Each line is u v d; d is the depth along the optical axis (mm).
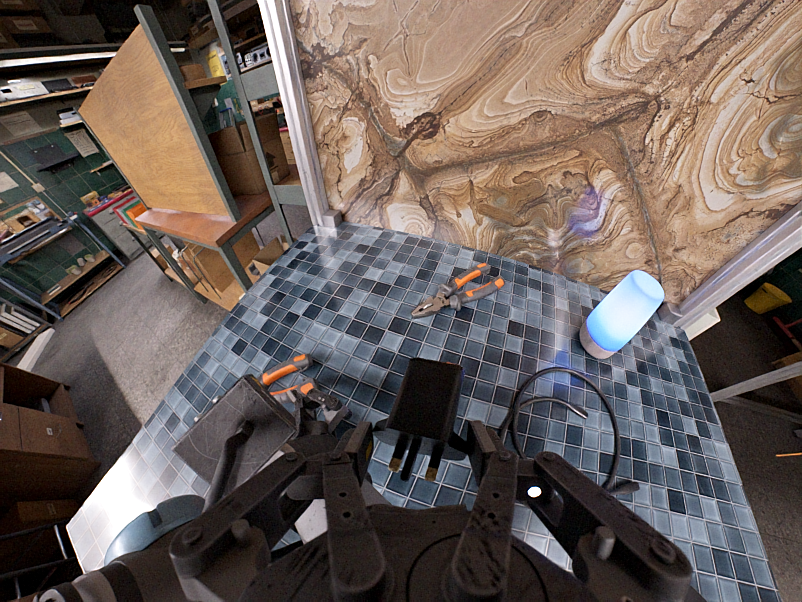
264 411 116
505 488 59
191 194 690
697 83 153
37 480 514
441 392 120
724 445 210
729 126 160
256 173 770
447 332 404
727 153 178
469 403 324
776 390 841
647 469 218
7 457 431
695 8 113
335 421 210
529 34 204
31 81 999
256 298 467
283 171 903
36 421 627
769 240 197
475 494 241
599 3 149
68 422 788
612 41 169
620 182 291
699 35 125
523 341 385
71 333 1407
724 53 123
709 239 259
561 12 171
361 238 580
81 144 1543
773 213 182
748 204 196
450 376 127
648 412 271
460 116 338
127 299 1702
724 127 164
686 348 334
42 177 1327
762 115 135
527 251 487
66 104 1293
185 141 489
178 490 220
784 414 604
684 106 175
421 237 574
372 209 573
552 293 451
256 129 573
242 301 463
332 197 587
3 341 1133
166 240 2432
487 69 261
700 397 267
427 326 413
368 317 429
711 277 291
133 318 1527
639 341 360
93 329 1442
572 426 282
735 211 212
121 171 795
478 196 445
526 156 344
